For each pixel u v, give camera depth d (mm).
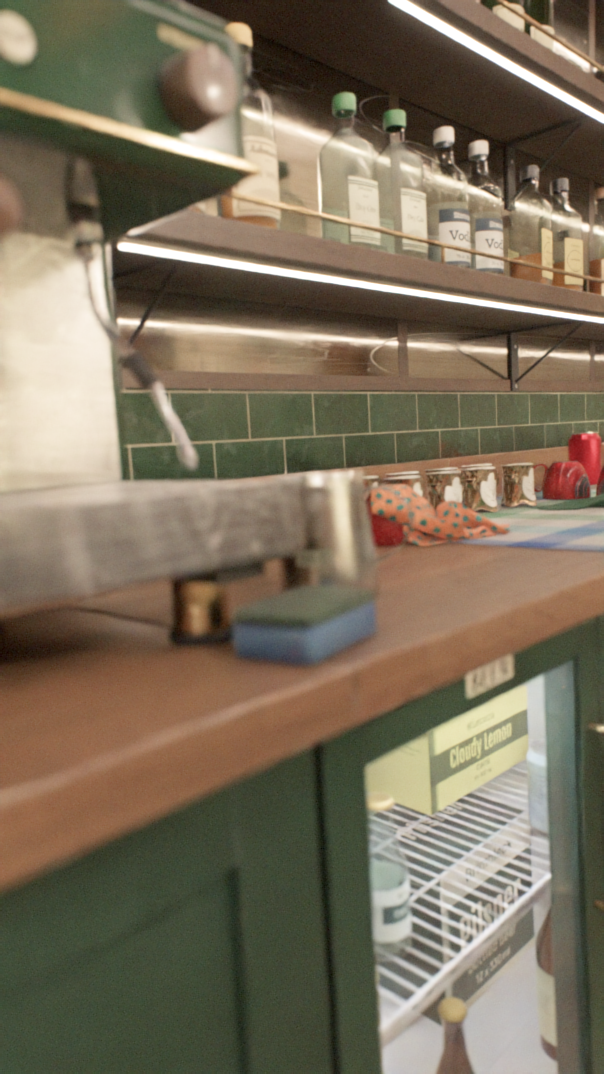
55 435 673
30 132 460
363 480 667
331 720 473
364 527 660
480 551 919
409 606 645
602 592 741
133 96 496
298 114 1283
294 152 1280
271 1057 505
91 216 585
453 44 1281
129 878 422
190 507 484
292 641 491
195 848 453
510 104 1527
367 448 1444
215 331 1178
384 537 1009
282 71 1255
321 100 1320
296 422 1309
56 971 402
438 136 1372
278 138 1254
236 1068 494
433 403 1587
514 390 1797
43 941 388
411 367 1528
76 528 429
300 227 1296
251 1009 490
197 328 1153
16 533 405
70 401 682
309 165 1306
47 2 455
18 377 648
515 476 1394
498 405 1765
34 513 411
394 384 1490
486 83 1429
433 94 1459
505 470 1408
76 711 431
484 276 1276
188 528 483
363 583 655
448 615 605
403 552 948
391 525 1006
